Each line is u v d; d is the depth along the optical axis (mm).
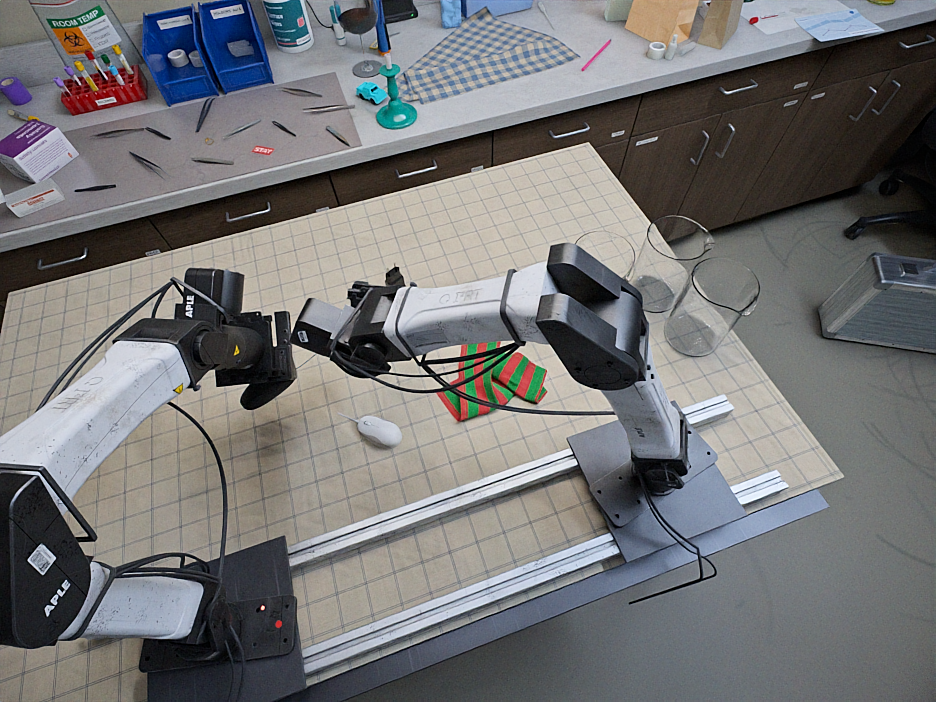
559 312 418
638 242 1060
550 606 708
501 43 1406
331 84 1330
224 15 1386
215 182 1142
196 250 1100
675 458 616
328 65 1384
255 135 1225
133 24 1349
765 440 820
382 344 549
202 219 1230
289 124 1243
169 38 1389
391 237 1097
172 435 868
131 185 1145
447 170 1351
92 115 1303
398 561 745
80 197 1130
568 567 703
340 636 670
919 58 1598
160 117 1281
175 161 1184
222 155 1189
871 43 1477
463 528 766
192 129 1249
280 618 670
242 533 776
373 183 1307
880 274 1584
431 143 1237
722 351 912
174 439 864
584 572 727
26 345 982
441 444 839
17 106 1339
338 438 852
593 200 1132
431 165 1320
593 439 795
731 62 1335
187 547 768
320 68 1378
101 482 828
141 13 1352
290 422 872
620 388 480
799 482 782
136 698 668
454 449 834
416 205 1147
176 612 526
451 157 1320
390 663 680
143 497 812
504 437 841
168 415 889
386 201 1158
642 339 509
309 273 1051
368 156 1209
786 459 802
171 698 636
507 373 874
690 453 767
